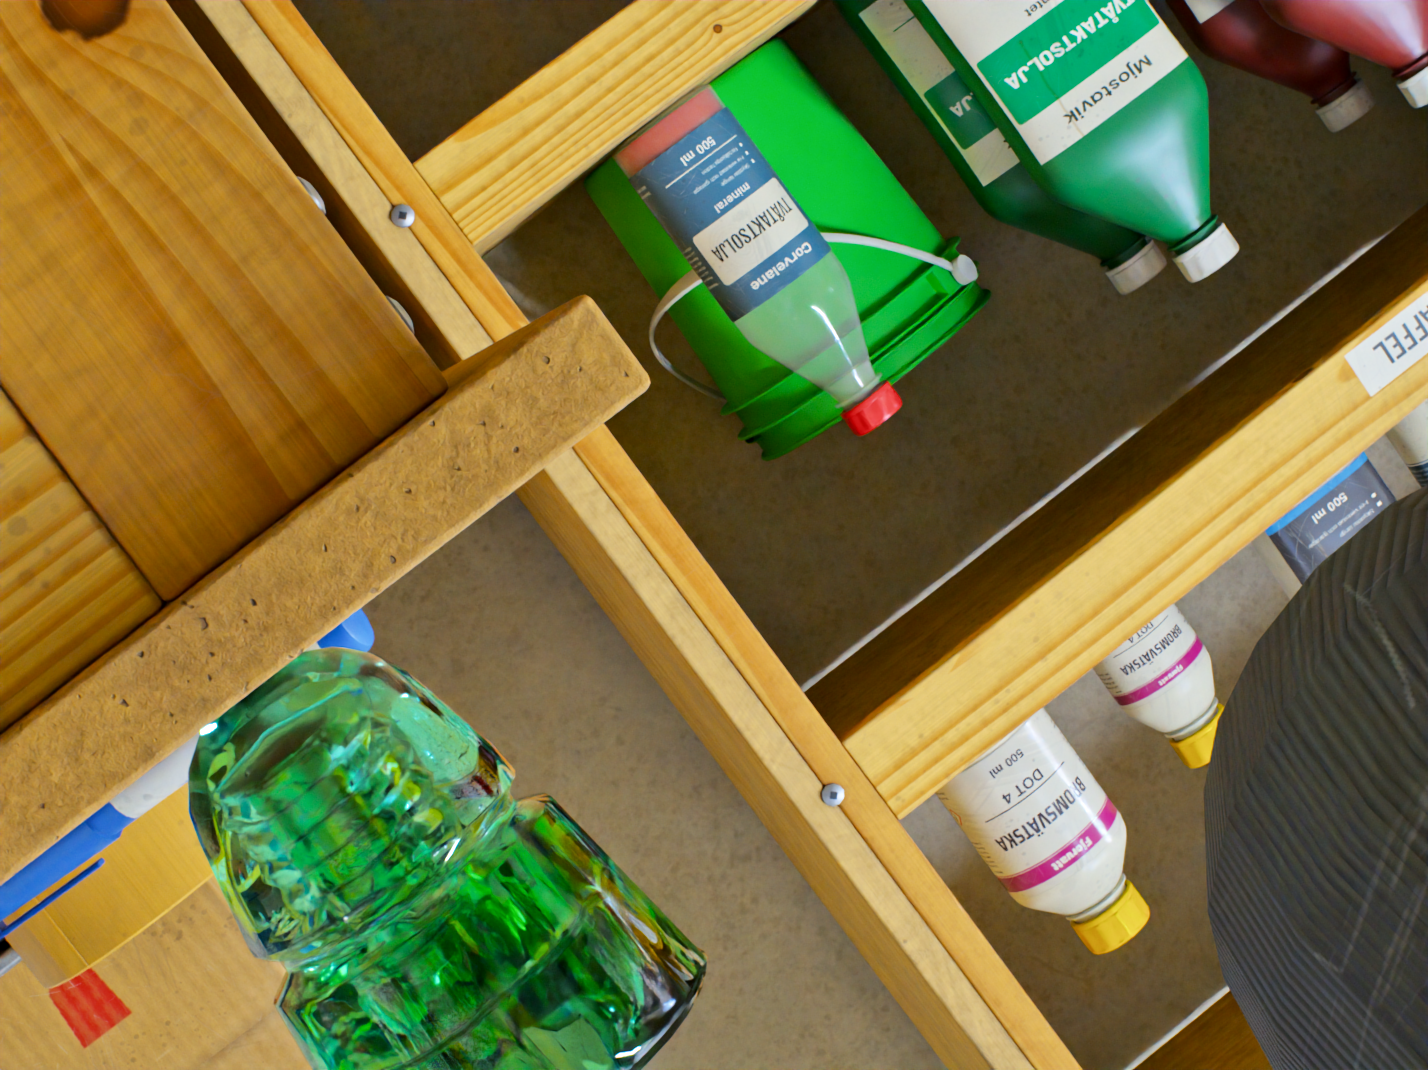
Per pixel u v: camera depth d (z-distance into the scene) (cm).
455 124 172.4
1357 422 140.6
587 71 134.1
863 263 155.6
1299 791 7.5
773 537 176.5
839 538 177.1
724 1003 177.3
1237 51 159.7
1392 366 140.7
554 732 175.0
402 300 143.4
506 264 173.3
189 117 51.7
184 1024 118.8
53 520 51.9
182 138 51.7
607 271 174.2
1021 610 138.4
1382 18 146.8
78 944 74.6
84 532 52.0
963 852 179.2
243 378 52.1
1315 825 7.4
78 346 51.6
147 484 51.9
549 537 171.5
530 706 174.7
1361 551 7.9
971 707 138.2
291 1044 119.1
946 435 177.8
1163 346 179.7
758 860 177.3
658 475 175.2
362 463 50.6
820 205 155.3
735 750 149.1
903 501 177.6
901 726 137.8
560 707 175.0
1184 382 180.0
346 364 52.4
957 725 138.2
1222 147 179.7
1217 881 7.9
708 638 136.1
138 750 50.2
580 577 170.8
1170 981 181.7
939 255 158.9
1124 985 181.2
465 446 50.8
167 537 52.0
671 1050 177.0
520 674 174.5
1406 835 7.1
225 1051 119.0
